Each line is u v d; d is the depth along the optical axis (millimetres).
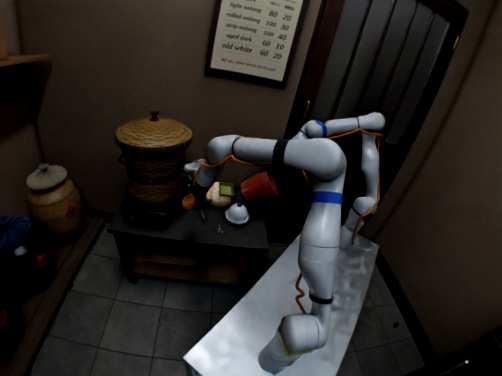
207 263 1329
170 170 927
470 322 852
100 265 1234
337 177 492
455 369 495
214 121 1176
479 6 792
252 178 1121
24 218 817
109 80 976
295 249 1078
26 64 691
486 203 917
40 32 755
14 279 739
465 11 820
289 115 1188
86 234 1315
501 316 701
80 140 1142
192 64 991
